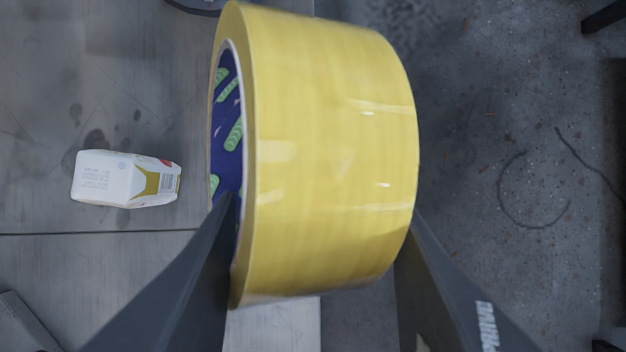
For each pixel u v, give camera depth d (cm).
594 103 131.5
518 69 129.5
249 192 8.1
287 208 7.8
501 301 127.3
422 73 126.8
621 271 131.0
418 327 8.9
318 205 8.1
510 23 129.6
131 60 33.8
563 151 130.2
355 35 9.9
